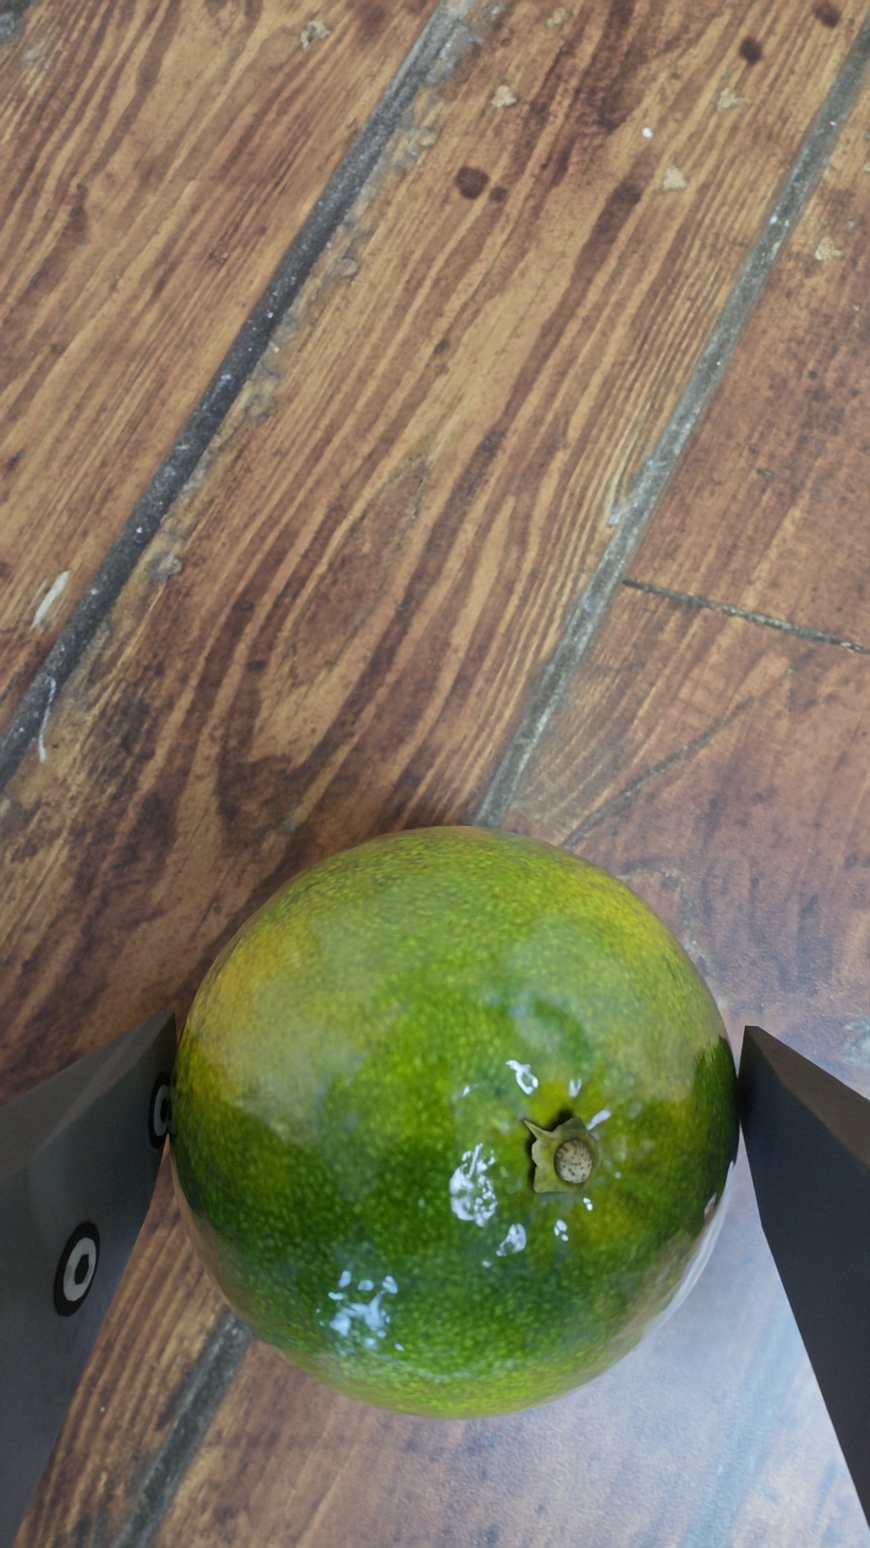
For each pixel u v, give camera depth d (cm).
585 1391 14.5
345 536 16.9
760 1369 14.5
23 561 16.7
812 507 17.1
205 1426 14.3
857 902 15.9
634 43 18.9
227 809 16.0
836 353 17.7
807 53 18.9
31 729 16.2
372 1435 14.3
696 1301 14.7
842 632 16.7
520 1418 14.4
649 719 16.4
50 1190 9.2
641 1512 14.2
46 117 18.4
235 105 18.5
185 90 18.5
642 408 17.4
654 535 17.0
